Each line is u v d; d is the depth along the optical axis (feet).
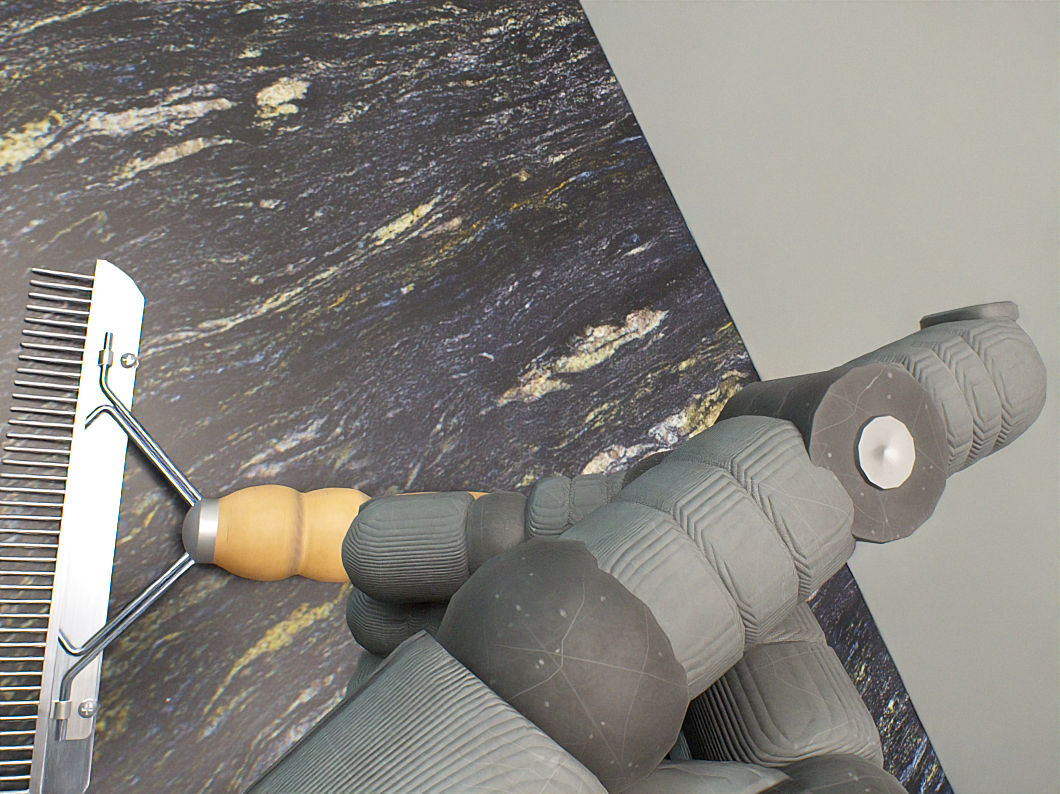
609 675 0.199
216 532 0.757
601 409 1.141
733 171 1.208
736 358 1.322
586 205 1.197
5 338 0.748
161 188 0.855
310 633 0.858
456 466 0.994
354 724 0.196
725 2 1.098
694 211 1.291
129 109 0.850
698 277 1.306
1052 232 0.935
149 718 0.758
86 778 0.703
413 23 1.080
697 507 0.223
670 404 1.219
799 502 0.229
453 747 0.184
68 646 0.712
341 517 0.794
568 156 1.195
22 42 0.802
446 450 0.991
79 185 0.809
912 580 1.303
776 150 1.142
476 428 1.020
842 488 0.235
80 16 0.838
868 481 0.238
